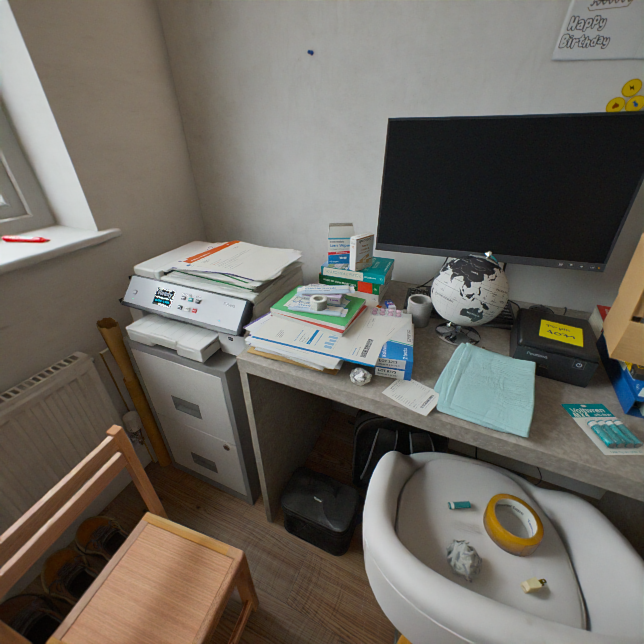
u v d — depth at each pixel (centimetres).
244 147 116.1
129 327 97.5
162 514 92.0
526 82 78.5
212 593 75.6
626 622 51.6
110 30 94.5
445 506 76.0
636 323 60.0
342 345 73.9
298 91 99.9
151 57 106.5
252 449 113.0
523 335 70.9
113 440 74.1
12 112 91.8
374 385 69.8
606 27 69.7
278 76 100.3
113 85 97.9
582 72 74.1
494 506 71.1
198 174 129.8
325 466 136.8
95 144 96.5
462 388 64.8
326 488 109.7
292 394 110.0
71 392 96.8
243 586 89.4
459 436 61.8
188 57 109.0
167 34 108.3
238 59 102.7
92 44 91.1
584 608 63.2
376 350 72.1
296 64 96.7
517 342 71.4
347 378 71.8
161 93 112.0
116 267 109.8
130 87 102.4
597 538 63.3
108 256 106.6
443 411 62.8
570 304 97.5
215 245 111.3
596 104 75.6
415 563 51.0
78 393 99.4
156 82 109.6
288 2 90.3
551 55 74.8
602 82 73.6
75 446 102.1
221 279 90.9
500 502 73.0
